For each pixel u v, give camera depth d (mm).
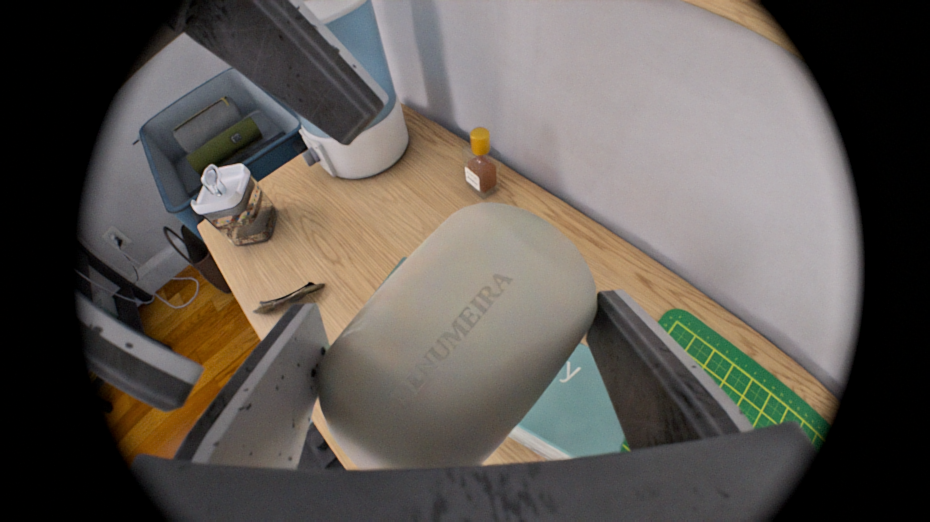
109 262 1134
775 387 331
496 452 332
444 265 94
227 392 63
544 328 87
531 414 237
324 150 492
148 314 1330
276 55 76
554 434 229
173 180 828
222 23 71
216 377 1167
